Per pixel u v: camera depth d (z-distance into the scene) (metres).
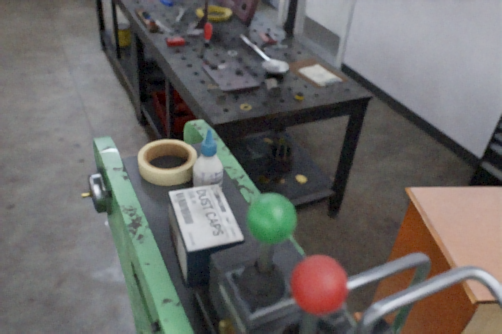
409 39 3.757
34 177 2.862
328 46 4.951
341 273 0.256
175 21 2.918
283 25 5.518
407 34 3.766
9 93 3.671
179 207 0.439
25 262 2.320
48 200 2.705
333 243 2.639
